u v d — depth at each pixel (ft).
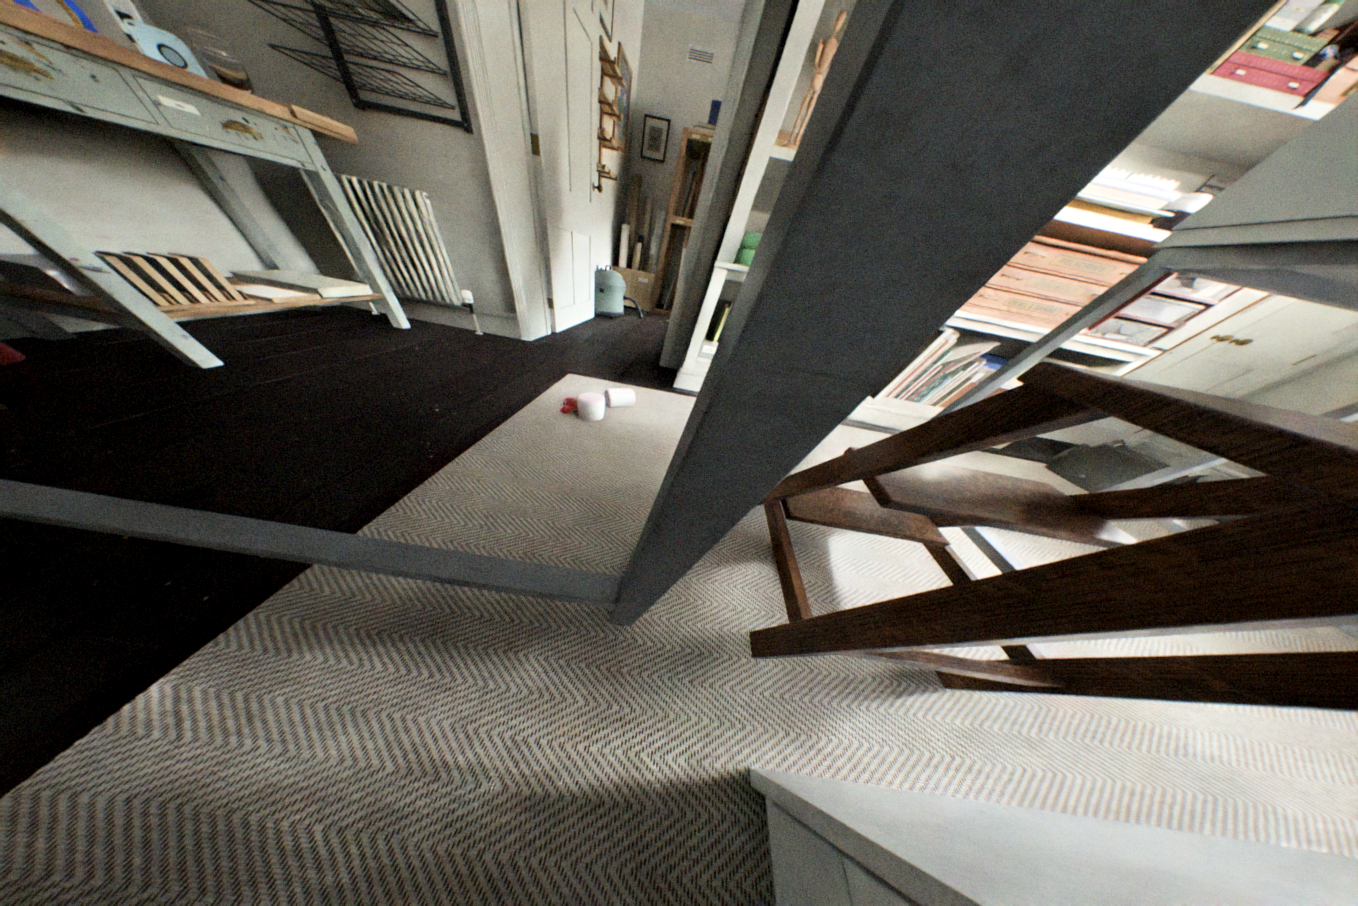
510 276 4.775
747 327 0.225
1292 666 0.868
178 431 2.322
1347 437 0.459
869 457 1.228
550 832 1.054
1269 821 1.433
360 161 3.898
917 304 0.198
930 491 1.237
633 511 2.420
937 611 0.800
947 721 1.553
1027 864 0.730
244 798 1.006
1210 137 2.818
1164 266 1.590
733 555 2.220
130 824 0.932
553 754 1.213
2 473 1.807
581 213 5.885
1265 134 2.654
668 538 0.571
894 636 0.894
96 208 3.190
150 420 2.368
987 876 0.637
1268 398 4.746
